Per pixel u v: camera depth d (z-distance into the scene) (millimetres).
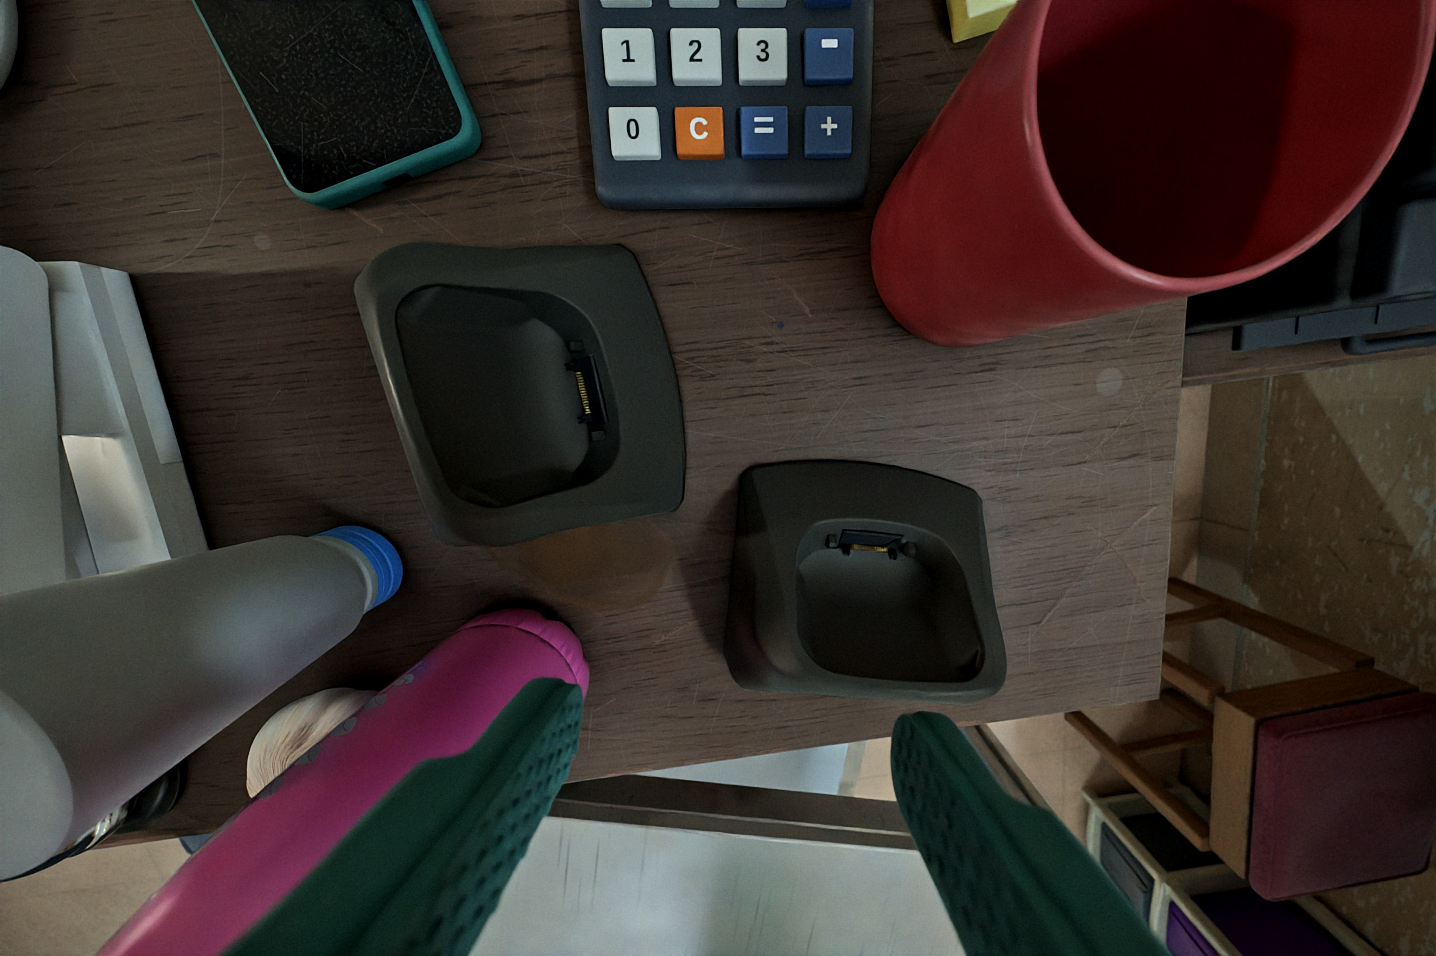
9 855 91
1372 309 267
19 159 159
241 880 85
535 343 156
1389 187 183
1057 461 196
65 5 150
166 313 171
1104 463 197
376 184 159
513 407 150
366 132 153
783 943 398
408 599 198
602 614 203
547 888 376
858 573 179
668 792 404
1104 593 210
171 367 175
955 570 169
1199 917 873
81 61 153
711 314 178
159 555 175
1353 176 88
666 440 178
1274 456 871
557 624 190
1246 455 911
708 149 150
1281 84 101
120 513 171
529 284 137
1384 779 643
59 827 90
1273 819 664
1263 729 652
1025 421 192
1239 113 110
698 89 149
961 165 103
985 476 196
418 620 200
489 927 382
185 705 108
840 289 178
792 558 160
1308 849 672
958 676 148
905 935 401
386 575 181
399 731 119
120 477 168
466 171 165
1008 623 212
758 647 148
